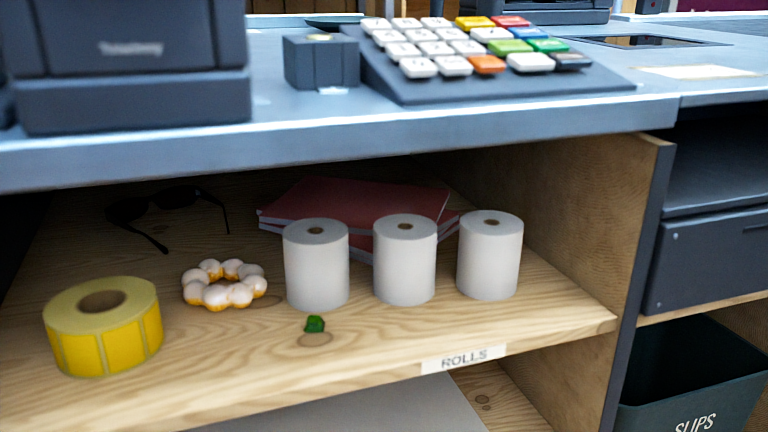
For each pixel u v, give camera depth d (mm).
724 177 636
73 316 503
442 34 525
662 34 936
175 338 561
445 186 959
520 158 744
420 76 452
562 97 468
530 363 787
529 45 529
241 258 716
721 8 2168
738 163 683
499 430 749
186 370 517
